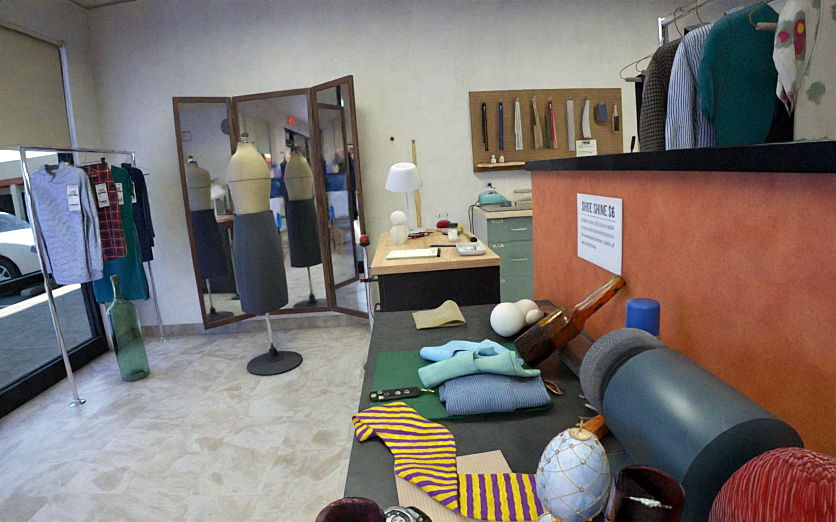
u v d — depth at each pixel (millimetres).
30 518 1433
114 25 3027
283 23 3069
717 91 717
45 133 2597
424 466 512
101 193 2583
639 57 3154
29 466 1748
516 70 3169
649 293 656
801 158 341
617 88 3178
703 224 510
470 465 518
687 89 798
